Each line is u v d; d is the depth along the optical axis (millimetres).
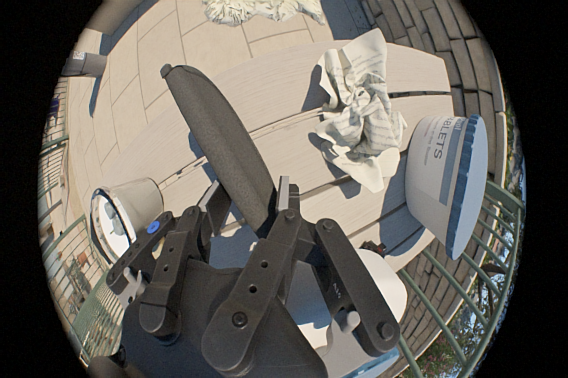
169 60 655
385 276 84
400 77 164
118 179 159
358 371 53
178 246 55
